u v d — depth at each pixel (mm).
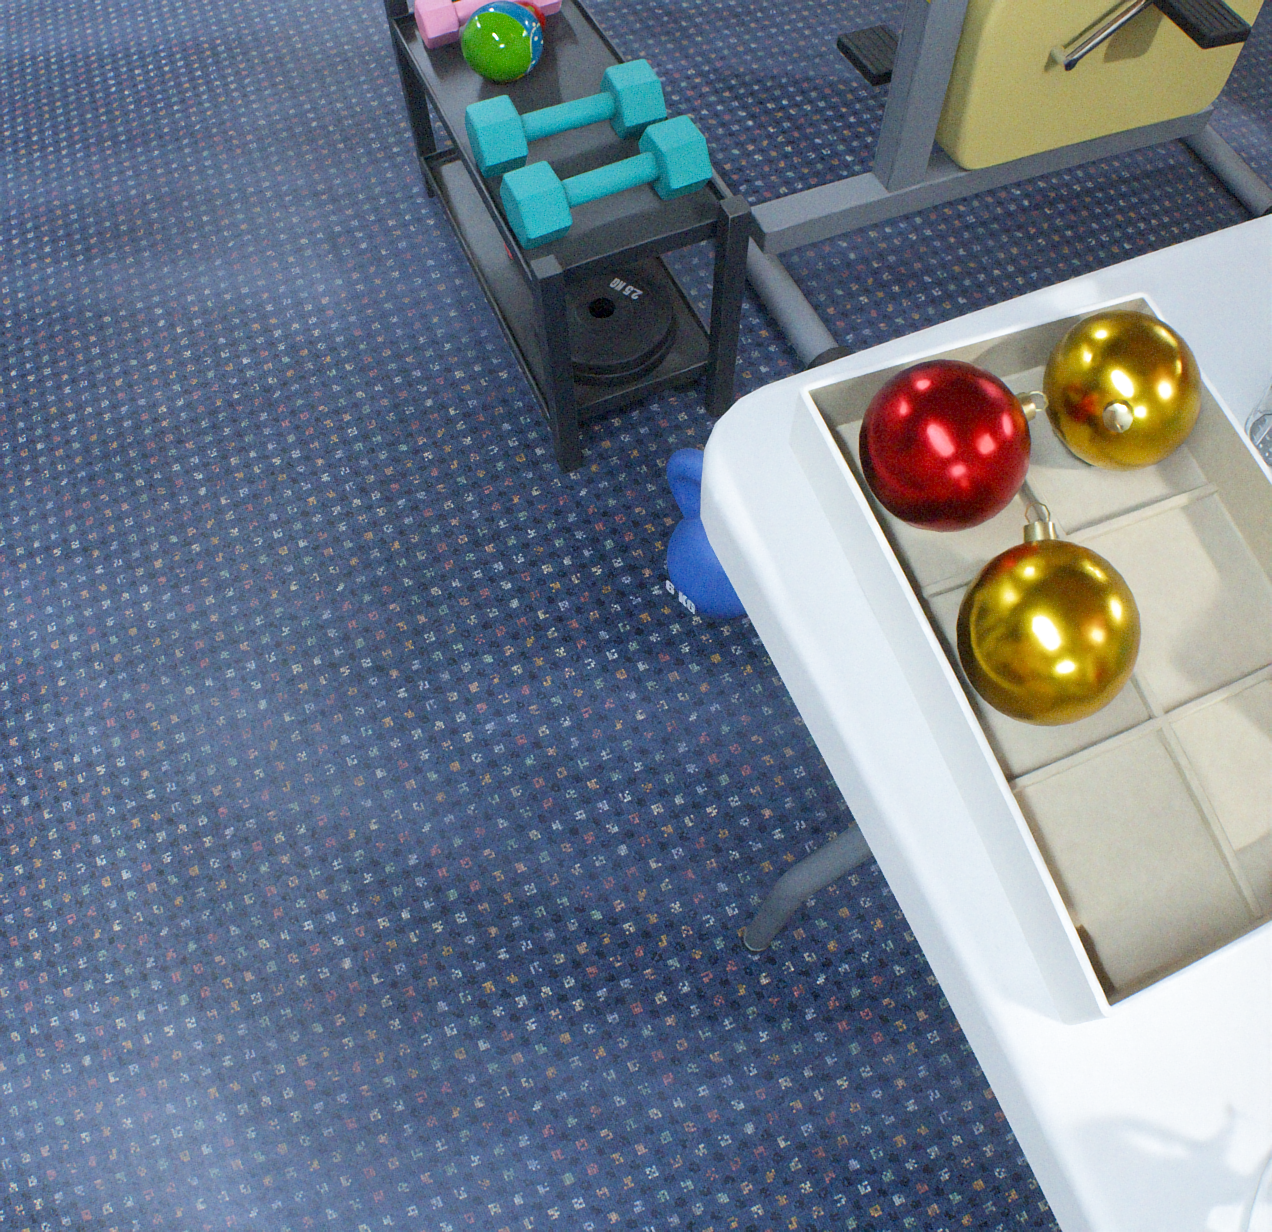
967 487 339
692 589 1121
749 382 1318
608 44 1165
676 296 1296
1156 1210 284
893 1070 972
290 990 1017
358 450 1289
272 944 1037
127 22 1723
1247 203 1430
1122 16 1119
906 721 356
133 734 1137
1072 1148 296
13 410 1338
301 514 1252
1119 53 1216
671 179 1013
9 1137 946
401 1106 968
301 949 1035
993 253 1410
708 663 1160
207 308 1399
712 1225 915
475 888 1061
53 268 1451
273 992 1016
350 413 1313
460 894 1058
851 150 1501
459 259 1419
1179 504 383
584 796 1100
